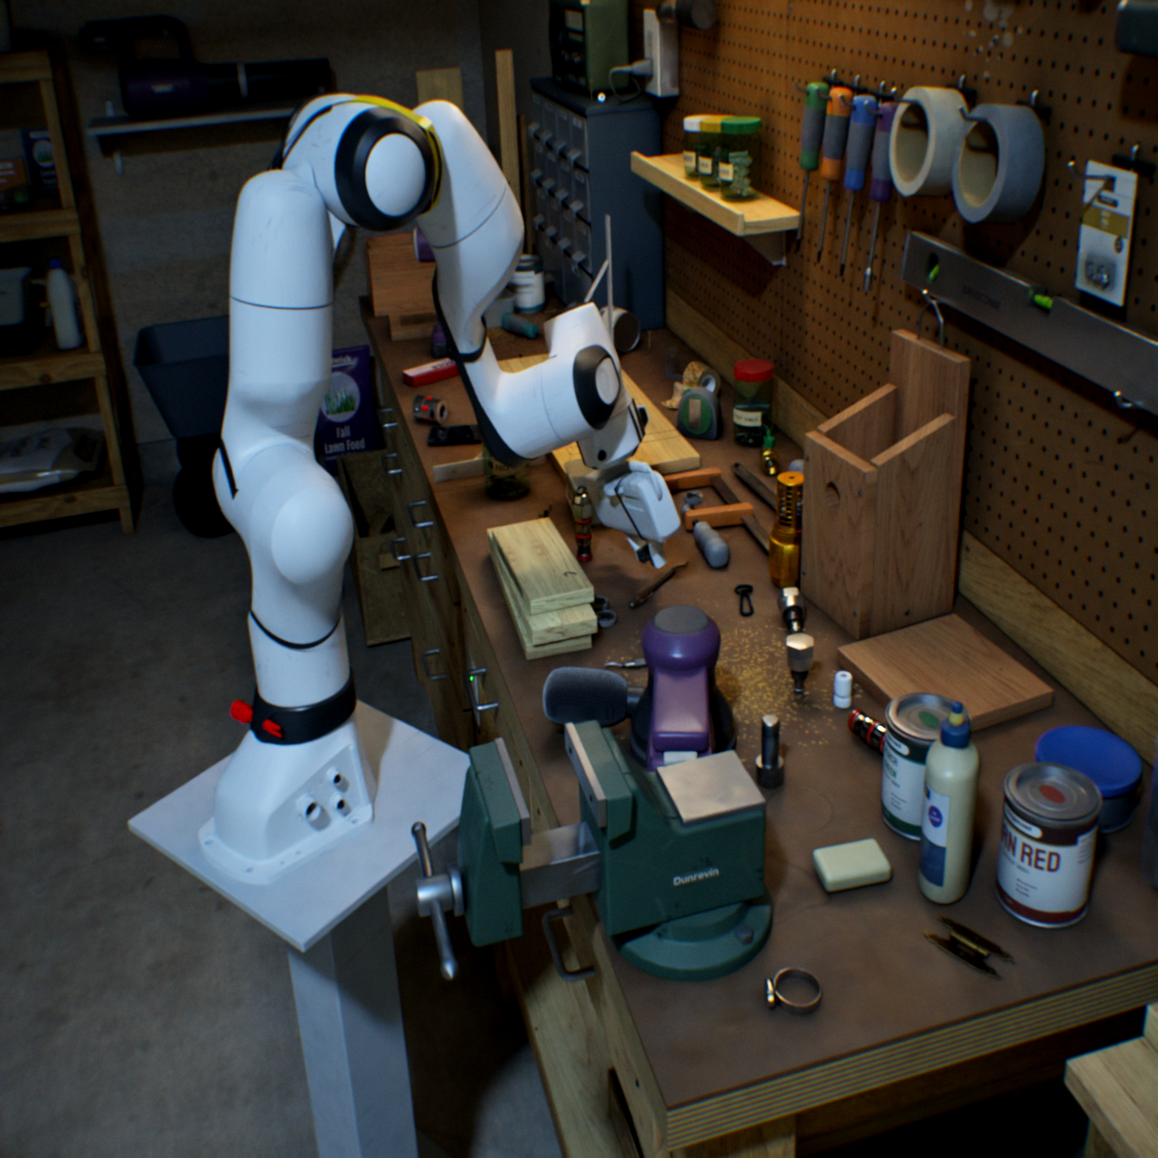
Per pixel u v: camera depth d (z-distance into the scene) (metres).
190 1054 2.369
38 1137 2.226
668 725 1.258
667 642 1.348
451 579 2.202
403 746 1.624
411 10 4.462
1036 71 1.378
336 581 1.387
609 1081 1.894
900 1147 1.769
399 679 3.473
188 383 4.164
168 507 4.573
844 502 1.575
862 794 1.336
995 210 1.374
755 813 1.120
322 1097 1.681
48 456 4.286
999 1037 1.092
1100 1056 0.893
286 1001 2.471
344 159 1.247
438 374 2.552
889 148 1.641
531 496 2.044
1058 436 1.425
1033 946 1.135
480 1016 2.411
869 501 1.536
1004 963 1.119
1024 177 1.354
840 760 1.389
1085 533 1.400
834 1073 1.050
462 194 1.368
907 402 1.635
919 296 1.687
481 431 1.603
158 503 4.609
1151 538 1.293
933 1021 1.067
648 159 2.412
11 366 4.086
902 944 1.146
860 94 1.774
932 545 1.603
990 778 1.347
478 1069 2.302
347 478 4.040
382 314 2.981
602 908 1.128
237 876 1.417
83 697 3.482
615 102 2.617
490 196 1.387
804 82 1.944
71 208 3.978
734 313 2.361
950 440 1.559
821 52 1.875
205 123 4.165
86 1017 2.464
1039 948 1.132
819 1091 1.052
